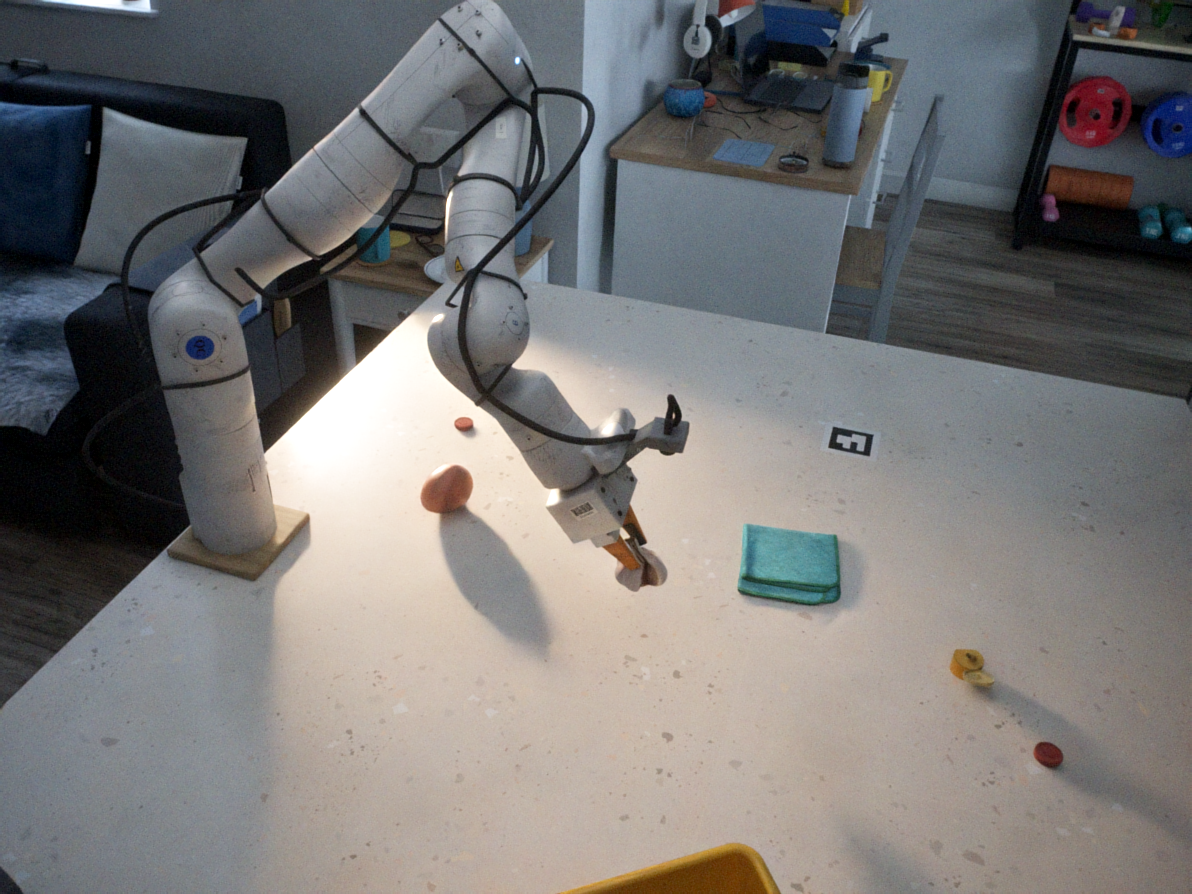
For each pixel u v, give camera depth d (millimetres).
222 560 1189
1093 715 1052
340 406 1495
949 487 1378
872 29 4175
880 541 1278
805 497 1349
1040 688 1081
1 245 2663
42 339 2310
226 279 1085
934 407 1549
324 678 1061
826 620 1158
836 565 1227
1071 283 3774
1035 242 4090
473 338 934
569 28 2303
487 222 974
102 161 2577
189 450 1114
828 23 3532
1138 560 1263
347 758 978
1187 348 3378
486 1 1009
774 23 3358
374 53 2505
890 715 1045
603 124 2577
